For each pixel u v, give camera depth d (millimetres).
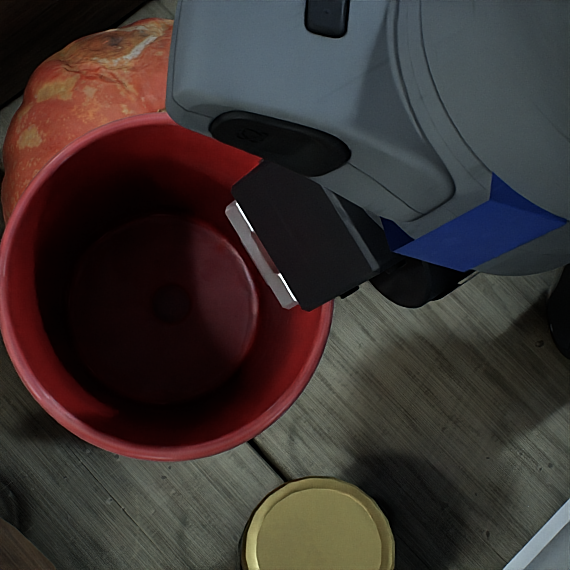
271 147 374
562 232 362
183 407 575
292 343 524
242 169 520
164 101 809
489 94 338
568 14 304
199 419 539
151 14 946
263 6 364
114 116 805
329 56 362
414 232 388
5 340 490
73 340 578
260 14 363
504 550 825
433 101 352
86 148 500
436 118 353
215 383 582
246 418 501
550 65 317
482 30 335
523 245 373
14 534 775
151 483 831
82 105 810
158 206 582
